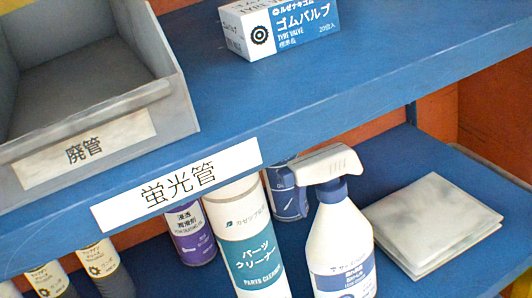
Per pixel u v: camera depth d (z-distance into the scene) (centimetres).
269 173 75.3
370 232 56.3
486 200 73.0
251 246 48.3
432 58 35.9
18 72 57.9
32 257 27.9
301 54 41.4
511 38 39.4
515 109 88.5
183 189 30.8
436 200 73.2
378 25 44.2
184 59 47.2
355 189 83.7
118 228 29.9
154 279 74.2
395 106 36.1
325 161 49.2
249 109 34.0
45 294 62.9
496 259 62.0
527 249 61.8
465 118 104.9
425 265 62.9
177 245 73.7
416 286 61.9
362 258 56.0
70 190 29.5
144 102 28.8
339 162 50.2
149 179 29.5
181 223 70.2
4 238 26.5
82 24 60.5
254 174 45.7
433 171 83.0
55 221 27.7
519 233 64.9
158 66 37.9
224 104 35.7
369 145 94.9
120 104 28.2
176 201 31.0
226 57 44.9
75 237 28.7
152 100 29.0
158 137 31.5
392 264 66.6
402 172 84.9
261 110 33.5
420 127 102.8
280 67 39.7
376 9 48.9
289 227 78.8
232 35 44.0
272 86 36.7
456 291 59.3
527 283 101.9
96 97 42.4
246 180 44.7
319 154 50.1
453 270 62.6
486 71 92.4
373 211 74.3
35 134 26.9
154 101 30.3
